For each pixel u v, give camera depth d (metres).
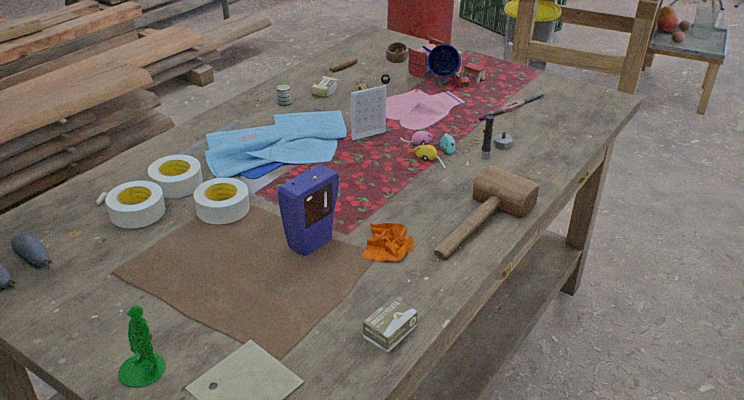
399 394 1.293
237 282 1.481
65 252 1.562
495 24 4.715
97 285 1.474
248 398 1.232
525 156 1.915
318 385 1.261
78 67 3.594
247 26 4.267
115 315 1.403
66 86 3.073
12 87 3.400
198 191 1.669
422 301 1.440
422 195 1.756
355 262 1.536
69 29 3.660
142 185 1.692
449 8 3.864
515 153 1.928
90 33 3.774
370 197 1.744
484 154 1.893
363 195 1.751
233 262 1.535
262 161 1.848
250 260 1.541
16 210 1.688
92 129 3.089
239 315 1.402
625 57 3.674
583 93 2.233
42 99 2.970
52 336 1.356
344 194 1.754
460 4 4.922
